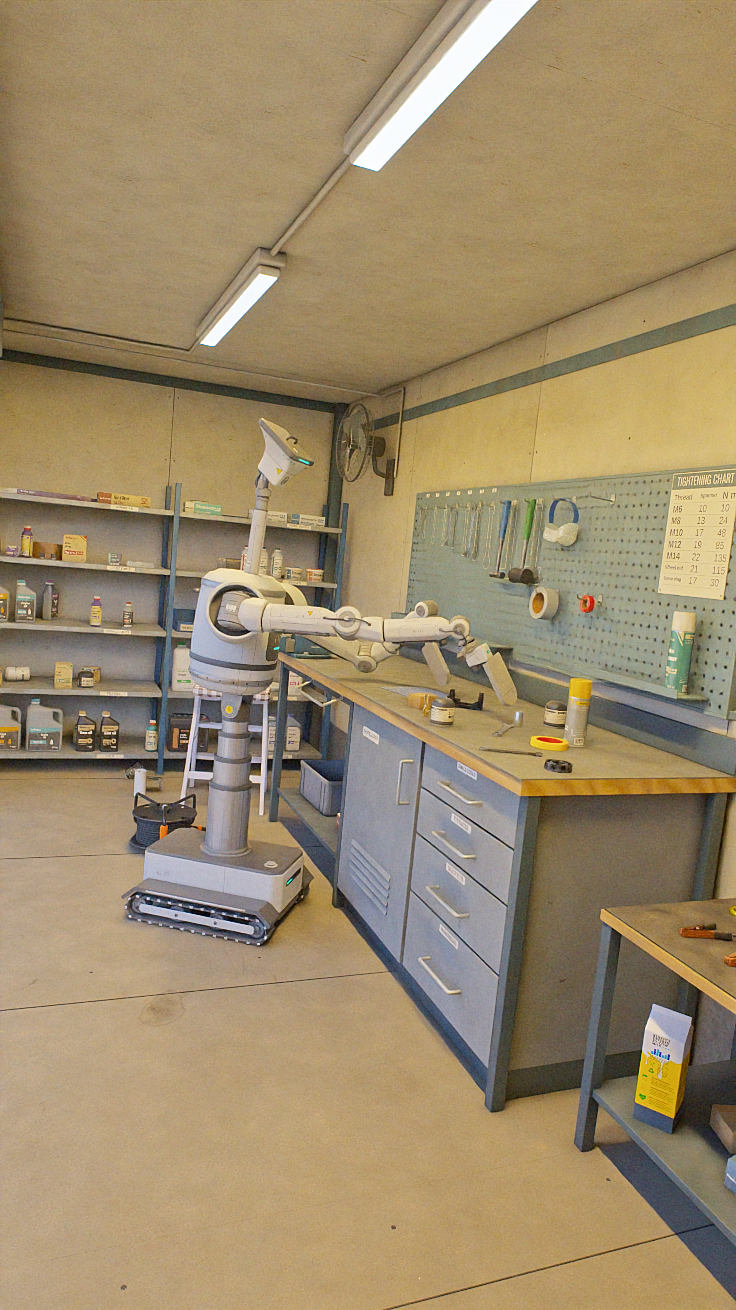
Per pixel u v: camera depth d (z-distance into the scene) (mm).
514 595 3496
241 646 3007
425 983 2588
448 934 2461
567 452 3185
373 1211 1831
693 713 2514
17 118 2069
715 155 1928
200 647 3041
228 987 2697
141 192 2444
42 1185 1816
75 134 2124
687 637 2415
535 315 3251
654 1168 2051
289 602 3270
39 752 4809
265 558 5130
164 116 1990
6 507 4950
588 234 2438
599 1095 2044
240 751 3156
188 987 2676
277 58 1711
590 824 2226
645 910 2049
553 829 2185
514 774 2114
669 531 2598
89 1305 1545
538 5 1476
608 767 2295
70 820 4106
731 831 2358
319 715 5771
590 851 2239
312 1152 1993
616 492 2852
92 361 4945
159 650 5344
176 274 3170
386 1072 2332
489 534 3654
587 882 2250
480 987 2276
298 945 3032
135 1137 1987
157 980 2701
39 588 5079
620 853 2277
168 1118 2063
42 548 4824
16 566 5016
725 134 1835
